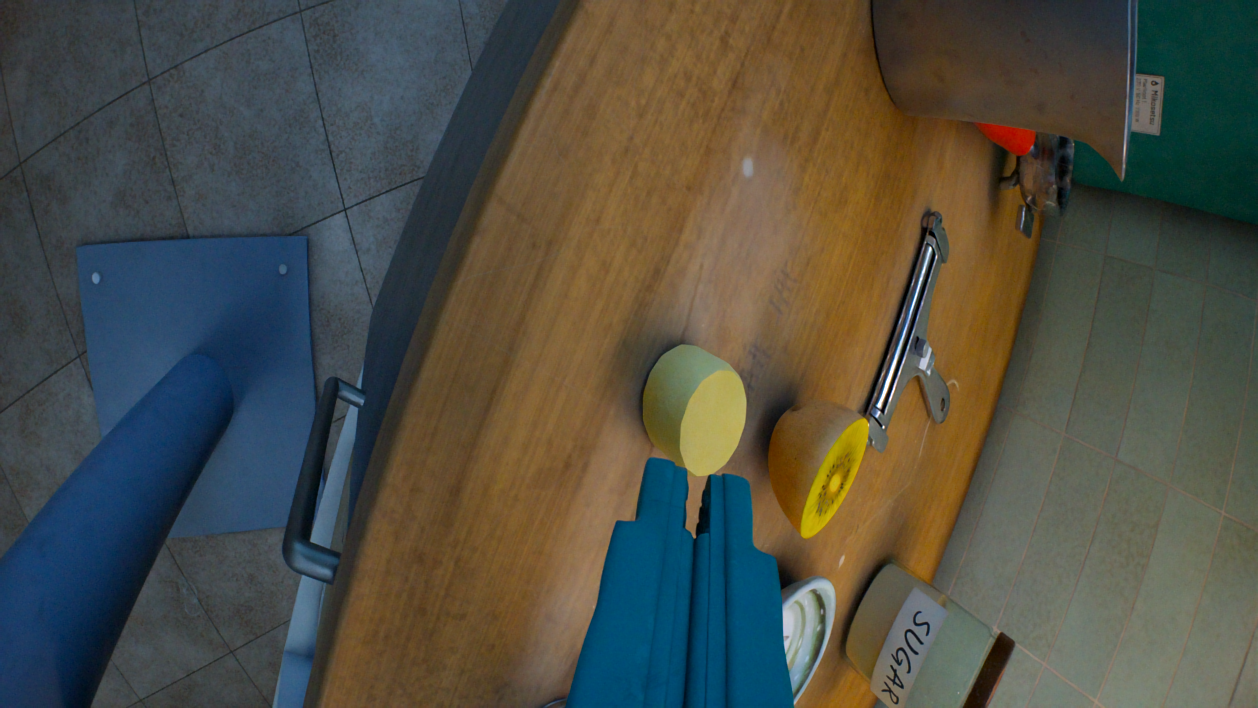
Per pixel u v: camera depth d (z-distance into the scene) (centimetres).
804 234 19.0
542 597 15.8
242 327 71.8
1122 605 29.7
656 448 17.1
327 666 12.0
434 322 12.0
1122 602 29.8
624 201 14.0
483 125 34.2
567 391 14.5
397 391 13.5
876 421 25.7
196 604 74.6
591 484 15.8
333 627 12.3
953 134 25.7
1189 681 22.0
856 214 20.9
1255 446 21.6
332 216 78.7
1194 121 23.7
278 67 66.5
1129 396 34.2
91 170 49.5
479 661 14.9
